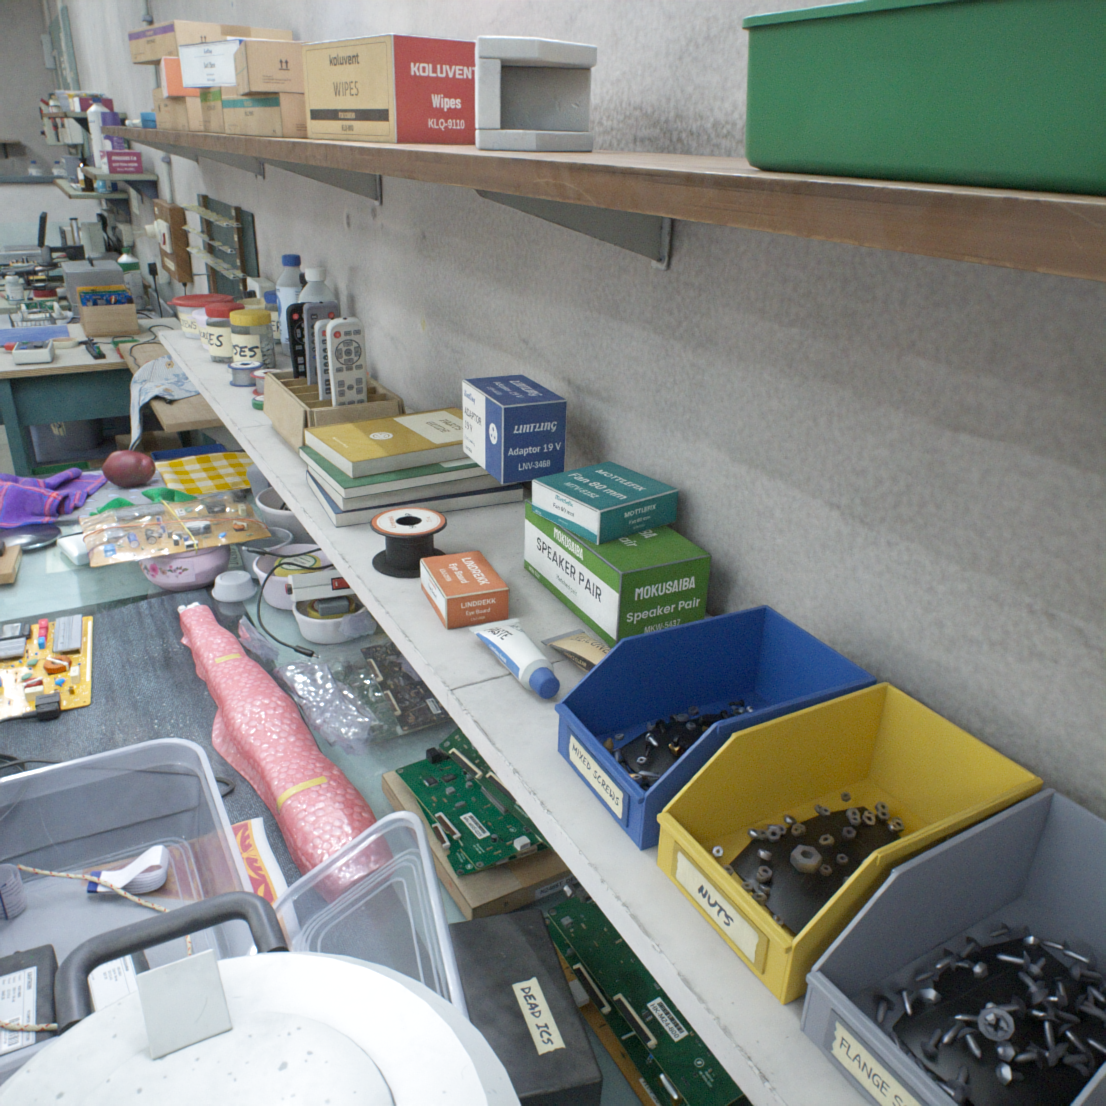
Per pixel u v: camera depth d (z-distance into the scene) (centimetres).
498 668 71.1
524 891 82.2
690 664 64.1
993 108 30.0
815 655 61.5
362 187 130.9
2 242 500.4
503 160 52.5
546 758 61.0
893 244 30.3
